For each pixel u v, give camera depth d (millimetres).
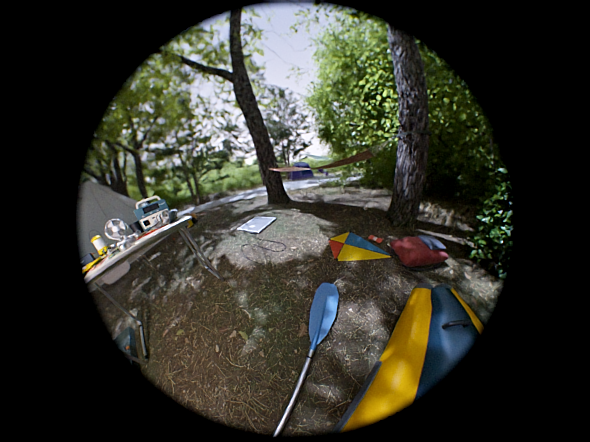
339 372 269
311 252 1115
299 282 811
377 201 2181
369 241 1094
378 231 1217
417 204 1024
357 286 682
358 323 463
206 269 1038
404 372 107
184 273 977
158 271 984
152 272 958
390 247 930
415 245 668
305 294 710
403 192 1076
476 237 333
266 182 2916
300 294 712
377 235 1153
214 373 254
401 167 1012
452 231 794
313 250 1138
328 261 963
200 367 260
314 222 1735
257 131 2327
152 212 515
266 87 7914
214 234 1888
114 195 1090
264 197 4574
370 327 422
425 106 515
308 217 1937
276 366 327
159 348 261
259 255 1184
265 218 2151
